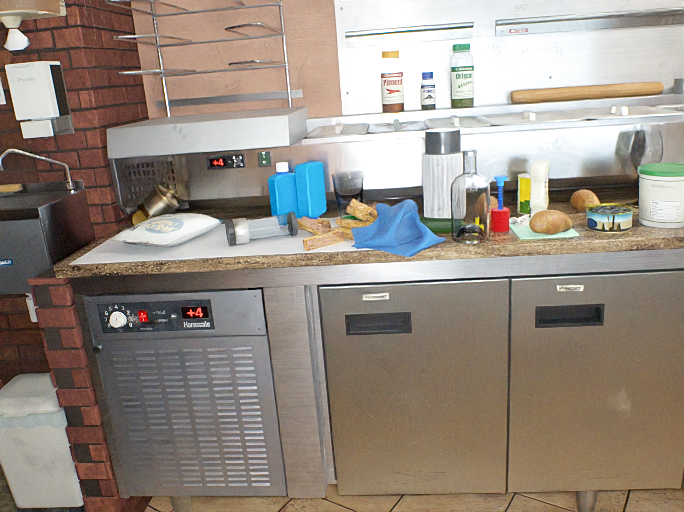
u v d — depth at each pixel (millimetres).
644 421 1475
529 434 1510
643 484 1530
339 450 1567
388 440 1546
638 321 1396
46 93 1631
